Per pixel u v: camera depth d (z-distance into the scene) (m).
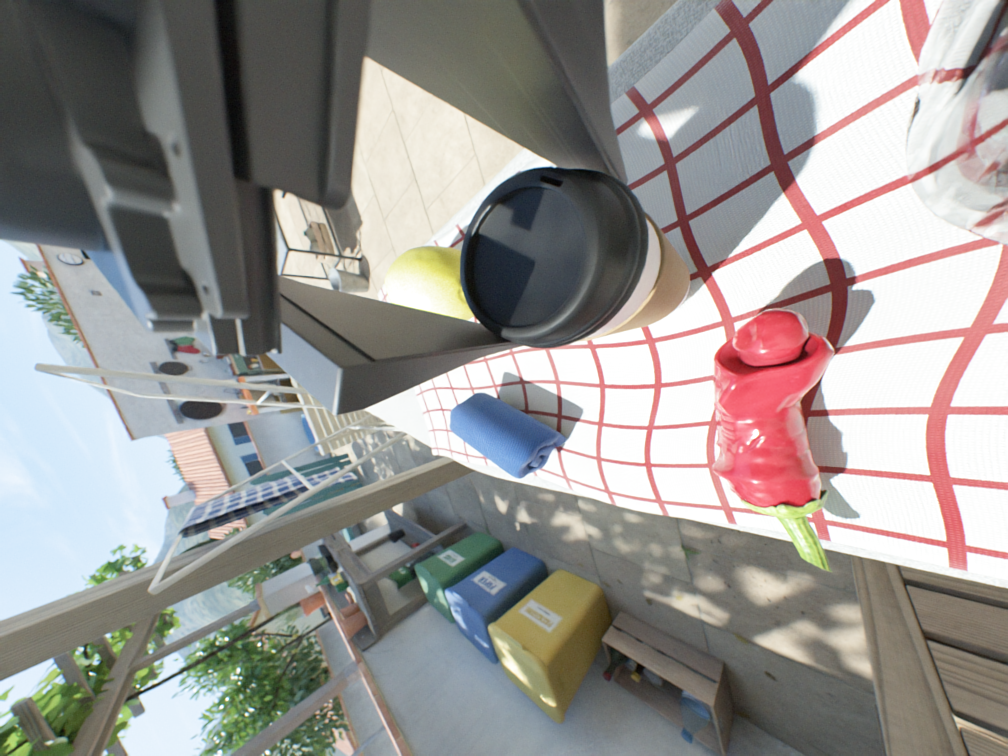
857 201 0.103
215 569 0.675
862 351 0.113
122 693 1.882
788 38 0.103
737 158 0.120
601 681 1.377
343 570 1.989
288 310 0.081
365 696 3.967
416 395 0.390
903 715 0.326
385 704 1.429
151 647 2.631
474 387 0.295
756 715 1.107
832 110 0.101
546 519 1.631
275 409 4.909
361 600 1.777
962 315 0.096
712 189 0.128
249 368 4.783
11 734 1.405
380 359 0.070
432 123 1.341
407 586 2.290
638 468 0.194
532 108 0.061
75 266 3.979
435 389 0.351
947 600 0.445
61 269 3.901
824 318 0.117
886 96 0.093
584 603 1.394
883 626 0.422
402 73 0.068
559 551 1.636
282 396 5.099
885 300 0.105
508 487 1.795
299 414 5.494
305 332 0.073
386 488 0.954
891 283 0.104
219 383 0.471
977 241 0.090
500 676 1.480
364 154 1.795
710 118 0.122
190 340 4.608
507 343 0.110
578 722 1.235
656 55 0.129
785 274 0.121
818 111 0.103
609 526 1.329
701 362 0.151
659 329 0.160
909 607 0.442
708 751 1.080
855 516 0.128
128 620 0.587
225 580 0.684
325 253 2.072
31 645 0.515
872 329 0.110
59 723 1.530
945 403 0.103
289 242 3.395
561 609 1.376
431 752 1.219
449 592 1.597
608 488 0.216
